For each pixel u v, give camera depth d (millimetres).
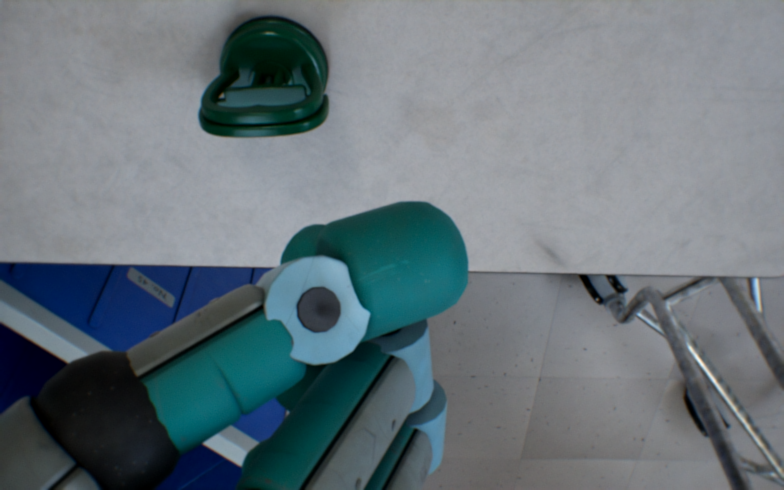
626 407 1765
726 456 956
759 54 373
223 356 127
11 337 1270
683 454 1877
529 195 424
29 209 428
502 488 1959
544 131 399
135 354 127
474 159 410
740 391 1734
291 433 135
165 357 125
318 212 431
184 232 439
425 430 173
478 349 1644
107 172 413
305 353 132
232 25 363
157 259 451
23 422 116
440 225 143
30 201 425
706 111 392
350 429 138
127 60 373
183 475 977
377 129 398
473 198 425
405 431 170
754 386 1724
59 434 116
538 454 1872
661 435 1830
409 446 167
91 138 400
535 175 416
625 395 1739
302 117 324
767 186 421
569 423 1799
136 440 119
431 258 140
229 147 404
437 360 1664
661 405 1762
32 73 377
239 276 946
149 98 386
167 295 821
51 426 117
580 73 379
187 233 439
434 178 417
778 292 1547
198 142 402
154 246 445
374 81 381
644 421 1797
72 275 731
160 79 380
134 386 121
